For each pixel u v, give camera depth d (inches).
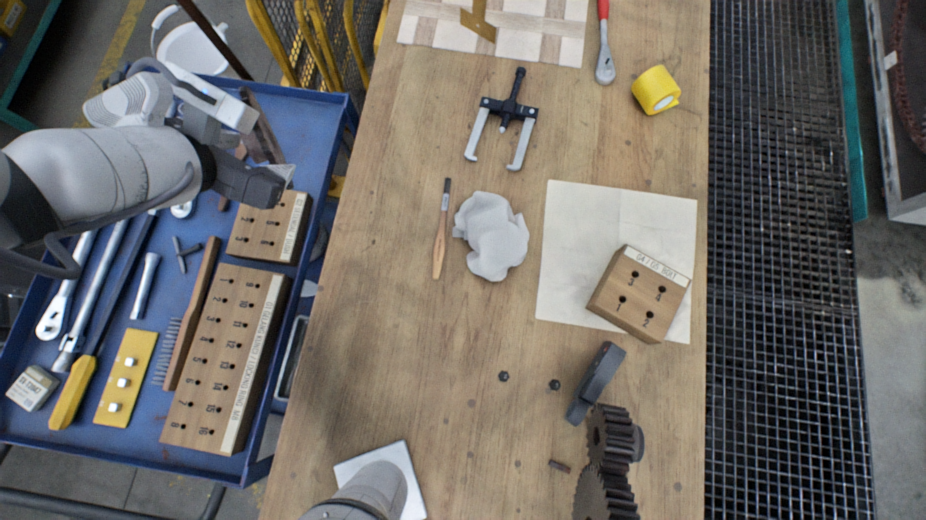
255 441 27.36
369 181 31.34
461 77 33.71
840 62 74.23
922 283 63.98
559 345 28.26
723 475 57.18
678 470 26.29
